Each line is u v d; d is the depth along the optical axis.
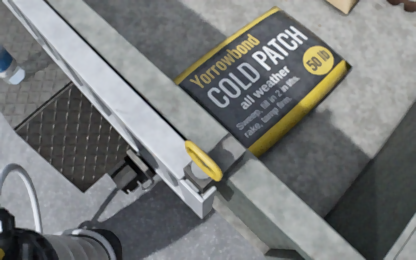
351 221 0.591
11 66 0.730
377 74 0.940
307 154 0.842
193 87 0.824
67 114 0.817
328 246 0.361
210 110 0.800
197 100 0.812
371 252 0.408
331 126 0.873
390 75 0.940
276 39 0.875
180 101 0.429
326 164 0.832
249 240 0.760
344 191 0.805
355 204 0.657
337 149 0.848
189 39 0.976
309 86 0.830
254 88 0.816
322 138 0.859
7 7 0.891
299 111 0.819
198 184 0.328
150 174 0.648
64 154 0.857
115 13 1.017
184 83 0.835
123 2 1.035
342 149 0.848
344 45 0.978
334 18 1.020
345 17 1.024
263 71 0.833
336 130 0.868
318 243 0.362
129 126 0.411
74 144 0.865
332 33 0.995
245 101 0.803
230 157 0.365
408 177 0.504
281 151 0.845
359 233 0.504
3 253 0.669
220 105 0.800
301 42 0.873
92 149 0.909
